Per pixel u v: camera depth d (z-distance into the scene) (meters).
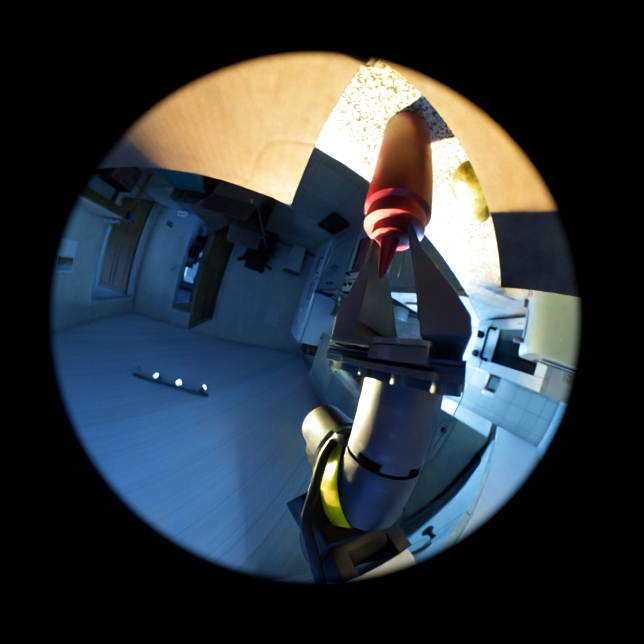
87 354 0.557
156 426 0.626
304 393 1.932
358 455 0.067
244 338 2.934
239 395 1.434
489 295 0.317
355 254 1.341
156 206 1.619
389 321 0.110
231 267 2.593
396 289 0.772
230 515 0.351
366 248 1.087
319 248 2.370
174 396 0.982
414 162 0.063
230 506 0.403
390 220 0.080
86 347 0.592
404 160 0.065
